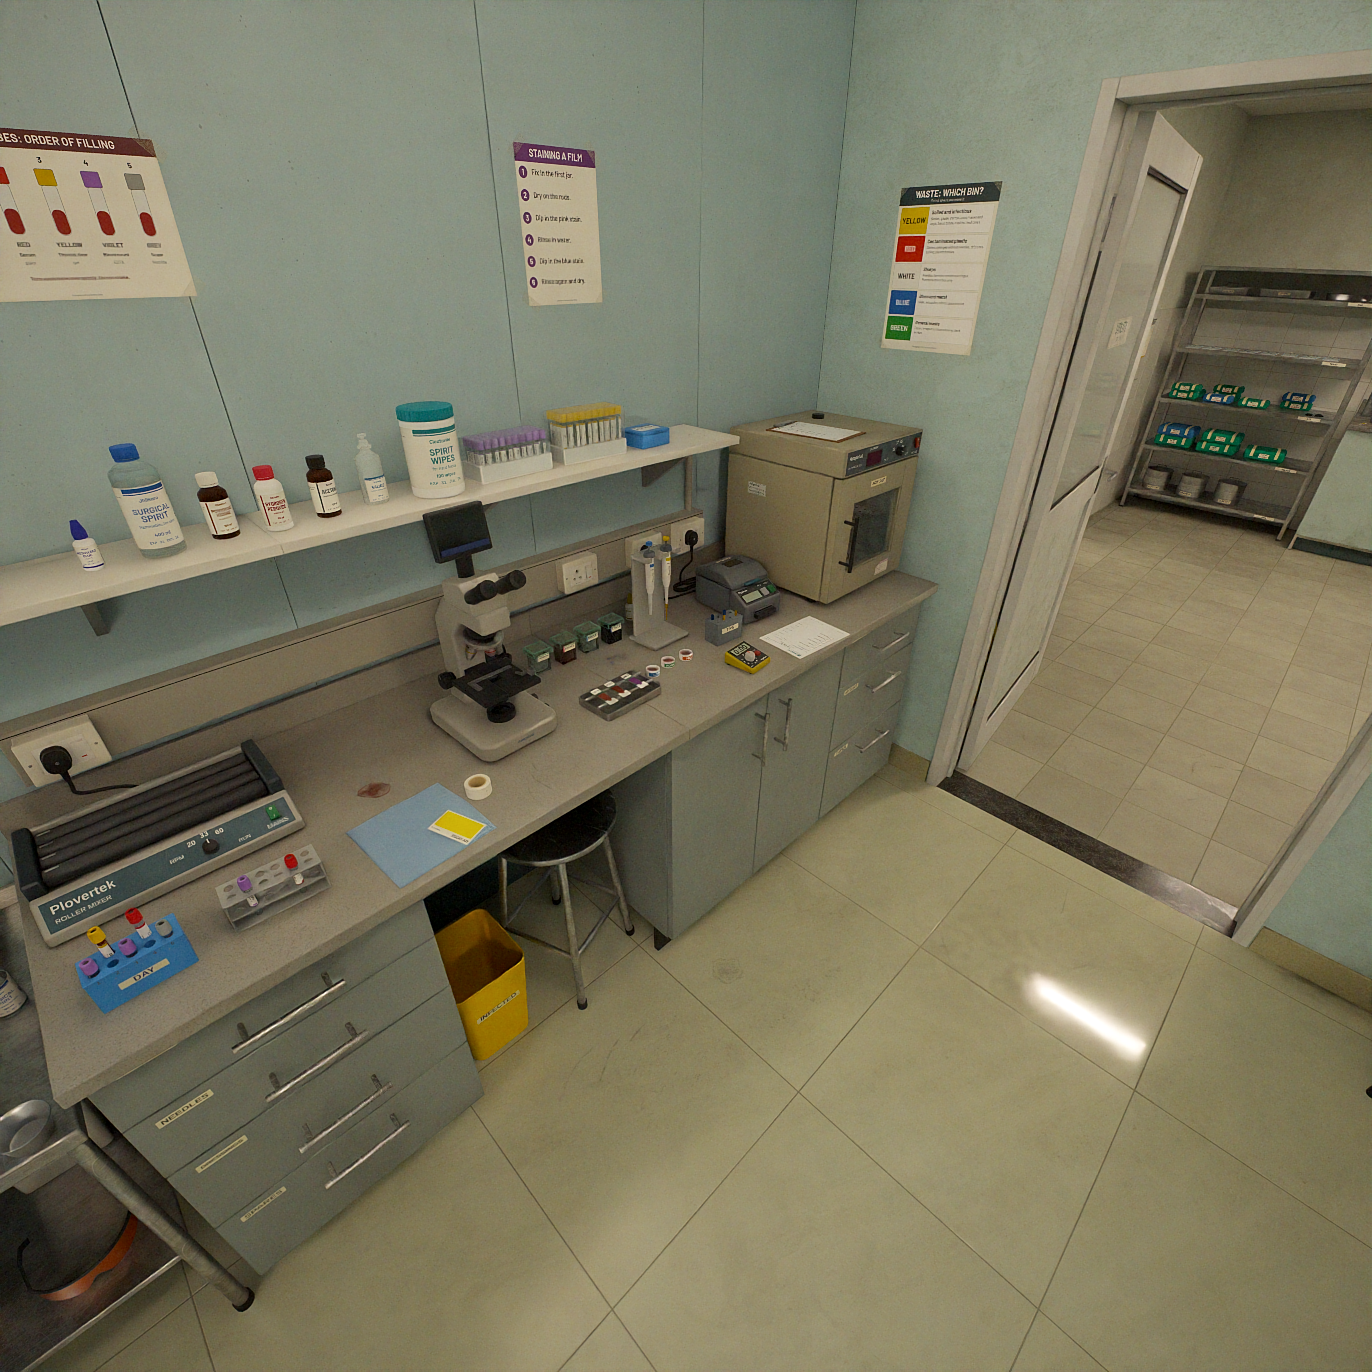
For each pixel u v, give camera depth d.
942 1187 1.481
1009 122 1.670
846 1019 1.819
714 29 1.548
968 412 2.017
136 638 1.222
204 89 1.002
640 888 1.922
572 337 1.608
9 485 1.023
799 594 2.086
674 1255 1.377
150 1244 1.148
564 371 1.629
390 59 1.149
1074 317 1.803
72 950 0.996
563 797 1.297
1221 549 4.859
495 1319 1.286
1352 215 4.406
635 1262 1.366
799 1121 1.600
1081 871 2.264
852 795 2.585
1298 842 1.808
